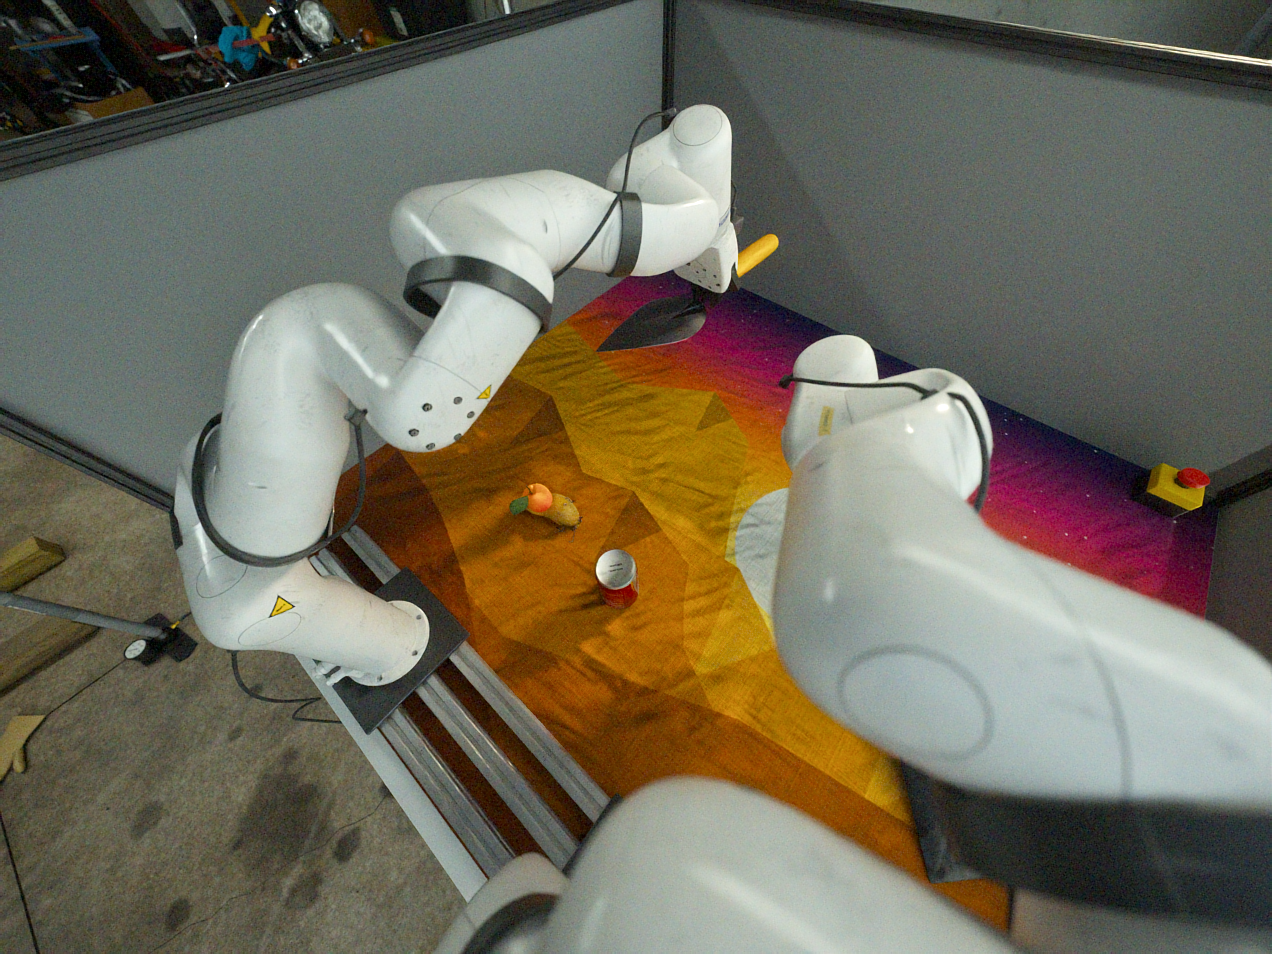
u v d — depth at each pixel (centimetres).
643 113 99.4
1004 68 66.6
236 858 122.1
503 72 72.4
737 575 77.1
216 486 35.7
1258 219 61.1
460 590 75.9
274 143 56.3
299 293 34.7
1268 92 54.6
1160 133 61.5
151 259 53.5
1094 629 11.7
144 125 47.1
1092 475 88.3
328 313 34.5
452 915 115.4
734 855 11.2
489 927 20.8
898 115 77.8
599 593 75.5
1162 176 63.8
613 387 102.5
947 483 18.7
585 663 69.3
